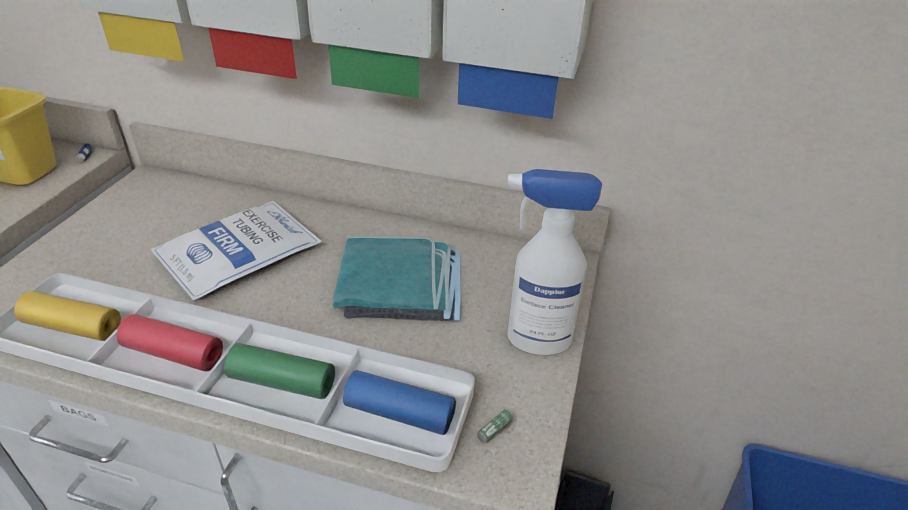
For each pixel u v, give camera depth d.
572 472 1.298
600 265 1.057
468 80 0.807
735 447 1.224
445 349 0.841
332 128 1.046
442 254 0.977
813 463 1.128
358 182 1.065
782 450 1.193
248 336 0.834
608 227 1.009
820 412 1.112
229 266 0.916
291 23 0.819
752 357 1.082
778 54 0.788
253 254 0.937
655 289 1.055
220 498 0.897
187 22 1.003
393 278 0.923
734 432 1.201
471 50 0.772
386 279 0.921
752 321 1.038
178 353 0.775
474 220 1.043
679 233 0.979
